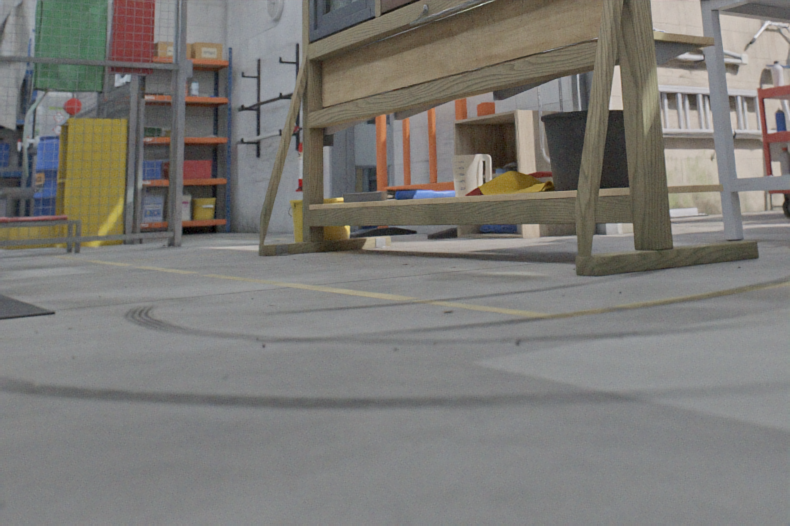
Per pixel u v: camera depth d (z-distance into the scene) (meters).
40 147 6.262
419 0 3.193
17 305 1.860
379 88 3.457
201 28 8.722
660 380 0.856
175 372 1.017
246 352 1.140
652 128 2.215
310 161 3.781
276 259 3.313
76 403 0.869
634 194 2.204
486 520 0.501
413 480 0.579
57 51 5.024
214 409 0.815
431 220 2.951
